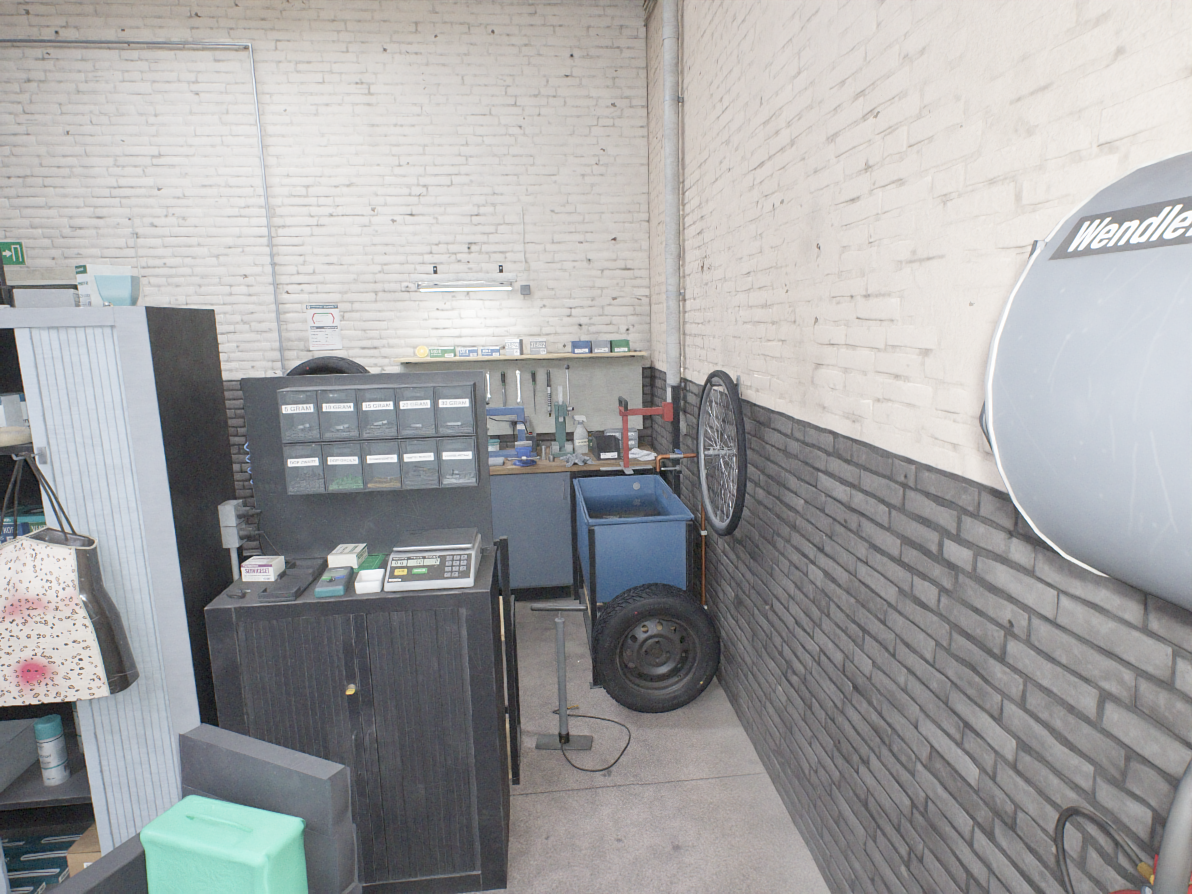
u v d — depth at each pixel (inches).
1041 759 48.42
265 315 184.99
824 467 82.43
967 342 54.42
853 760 77.94
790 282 90.63
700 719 124.37
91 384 73.53
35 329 72.06
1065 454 22.00
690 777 108.68
